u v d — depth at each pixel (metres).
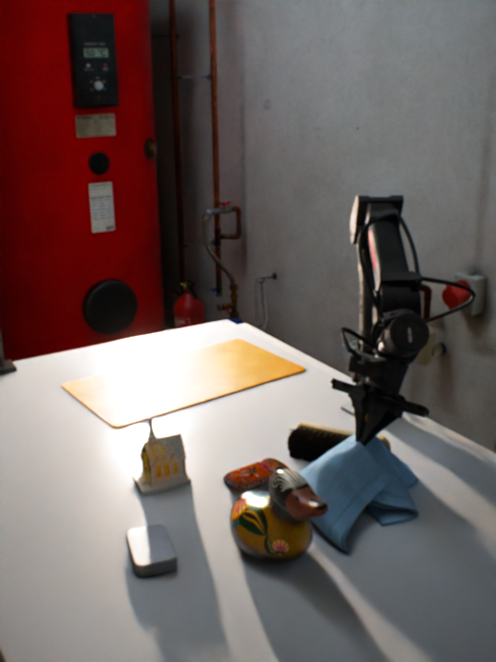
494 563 1.030
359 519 1.141
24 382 1.670
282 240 3.171
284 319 3.273
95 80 2.803
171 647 0.885
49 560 1.049
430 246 2.403
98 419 1.486
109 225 3.048
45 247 3.005
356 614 0.937
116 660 0.865
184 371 1.713
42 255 3.018
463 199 2.242
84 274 3.062
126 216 3.094
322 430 1.319
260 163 3.213
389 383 1.169
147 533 1.075
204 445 1.377
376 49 2.452
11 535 1.107
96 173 2.948
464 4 2.098
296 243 3.083
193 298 3.518
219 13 3.284
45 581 1.004
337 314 2.921
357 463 1.146
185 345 1.889
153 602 0.963
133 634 0.907
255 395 1.590
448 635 0.897
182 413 1.509
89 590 0.986
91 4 2.761
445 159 2.276
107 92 2.840
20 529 1.122
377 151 2.542
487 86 2.083
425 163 2.354
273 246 3.243
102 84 2.807
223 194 3.553
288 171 3.037
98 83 2.798
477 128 2.143
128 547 1.058
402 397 1.564
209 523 1.135
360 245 1.208
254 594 0.977
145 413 1.502
